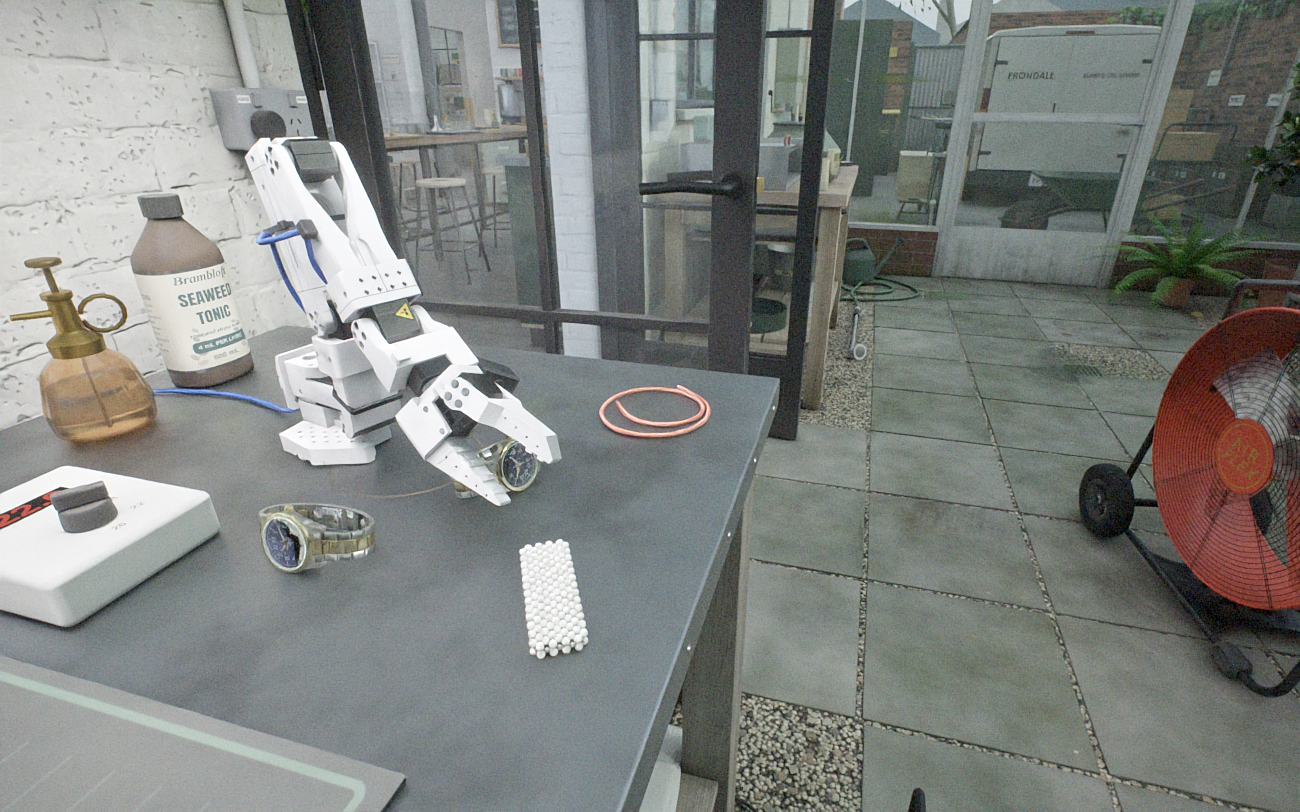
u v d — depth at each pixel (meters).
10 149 0.642
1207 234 3.809
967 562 1.781
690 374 0.755
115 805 0.285
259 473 0.549
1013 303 4.115
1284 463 1.431
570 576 0.416
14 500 0.445
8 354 0.659
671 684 0.361
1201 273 4.262
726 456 0.579
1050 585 1.698
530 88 0.927
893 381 2.944
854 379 2.976
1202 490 1.732
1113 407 2.703
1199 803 1.168
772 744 1.277
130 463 0.563
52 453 0.578
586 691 0.347
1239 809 1.164
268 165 0.467
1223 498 1.622
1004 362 3.169
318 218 0.466
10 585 0.379
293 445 0.569
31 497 0.448
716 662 0.833
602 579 0.429
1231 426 1.479
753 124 0.867
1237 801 1.172
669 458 0.576
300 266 0.491
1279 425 1.348
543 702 0.341
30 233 0.665
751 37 0.826
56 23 0.665
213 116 0.834
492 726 0.327
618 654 0.371
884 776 1.212
